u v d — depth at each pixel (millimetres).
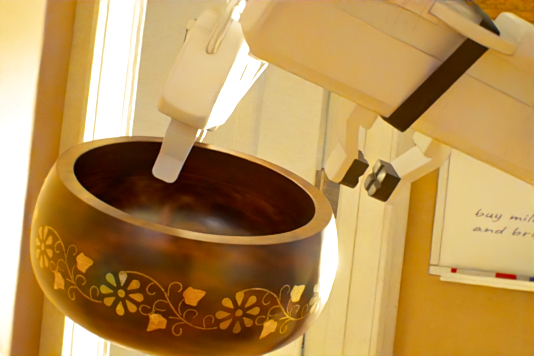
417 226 2116
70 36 873
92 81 873
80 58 871
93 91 876
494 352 2044
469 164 2073
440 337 2085
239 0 659
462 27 496
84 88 868
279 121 1984
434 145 545
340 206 1974
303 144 1962
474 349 2059
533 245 2018
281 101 1985
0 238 804
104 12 880
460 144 539
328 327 1957
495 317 2048
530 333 2021
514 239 2032
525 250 2023
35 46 825
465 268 2064
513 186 2039
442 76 511
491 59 522
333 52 504
